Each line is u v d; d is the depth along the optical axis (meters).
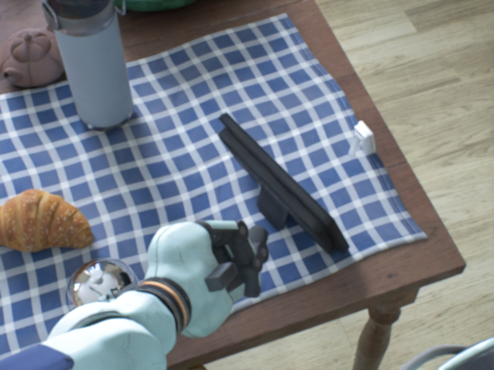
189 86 1.194
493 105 2.124
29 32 1.177
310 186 1.094
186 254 0.765
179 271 0.755
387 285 1.012
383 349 1.306
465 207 1.950
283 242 1.046
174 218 1.068
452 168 2.014
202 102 1.177
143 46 1.240
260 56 1.225
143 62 1.220
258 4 1.289
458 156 2.034
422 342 1.760
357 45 2.247
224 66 1.214
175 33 1.255
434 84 2.166
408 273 1.021
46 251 1.042
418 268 1.025
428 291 1.827
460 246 1.891
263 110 1.167
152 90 1.190
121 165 1.116
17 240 1.015
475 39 2.255
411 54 2.226
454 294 1.823
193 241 0.773
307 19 1.269
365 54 2.228
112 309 0.683
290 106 1.171
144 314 0.693
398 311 1.213
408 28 2.281
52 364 0.578
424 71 2.192
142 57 1.228
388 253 1.037
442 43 2.248
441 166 2.018
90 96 1.073
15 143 1.138
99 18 0.967
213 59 1.222
